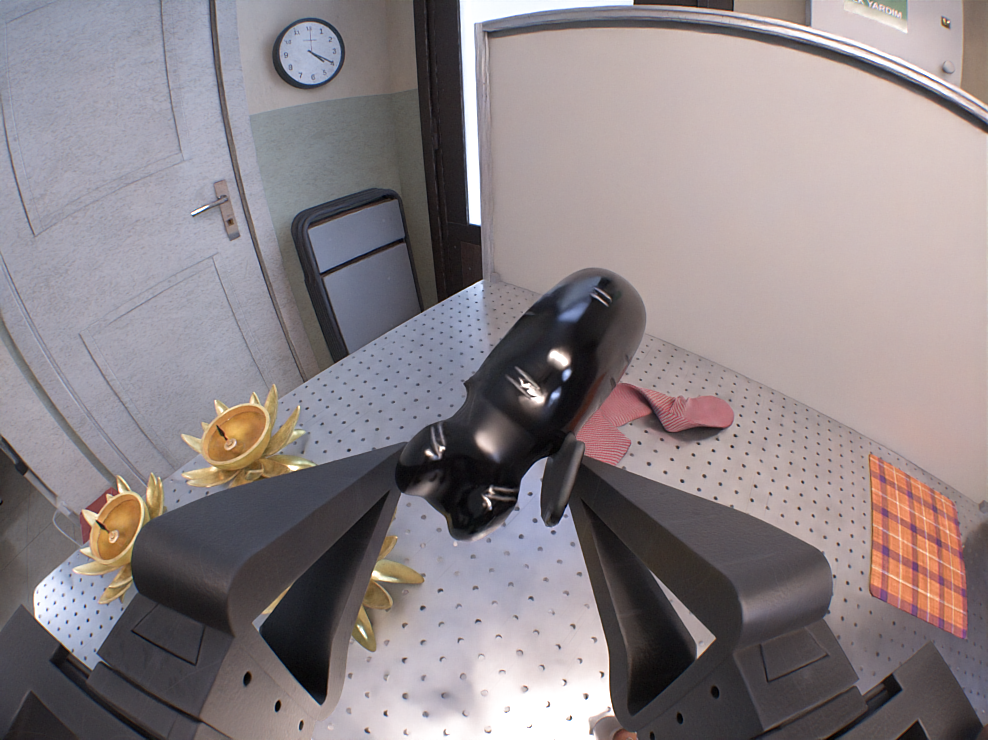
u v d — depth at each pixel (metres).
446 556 0.355
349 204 1.141
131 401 0.820
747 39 0.279
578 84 0.479
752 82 0.315
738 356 0.555
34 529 0.846
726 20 0.270
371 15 0.880
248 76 0.718
